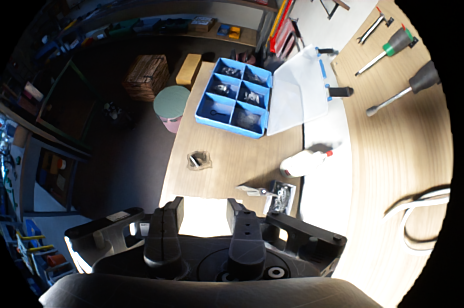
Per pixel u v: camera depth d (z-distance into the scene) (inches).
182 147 18.61
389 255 3.09
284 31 24.62
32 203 16.10
